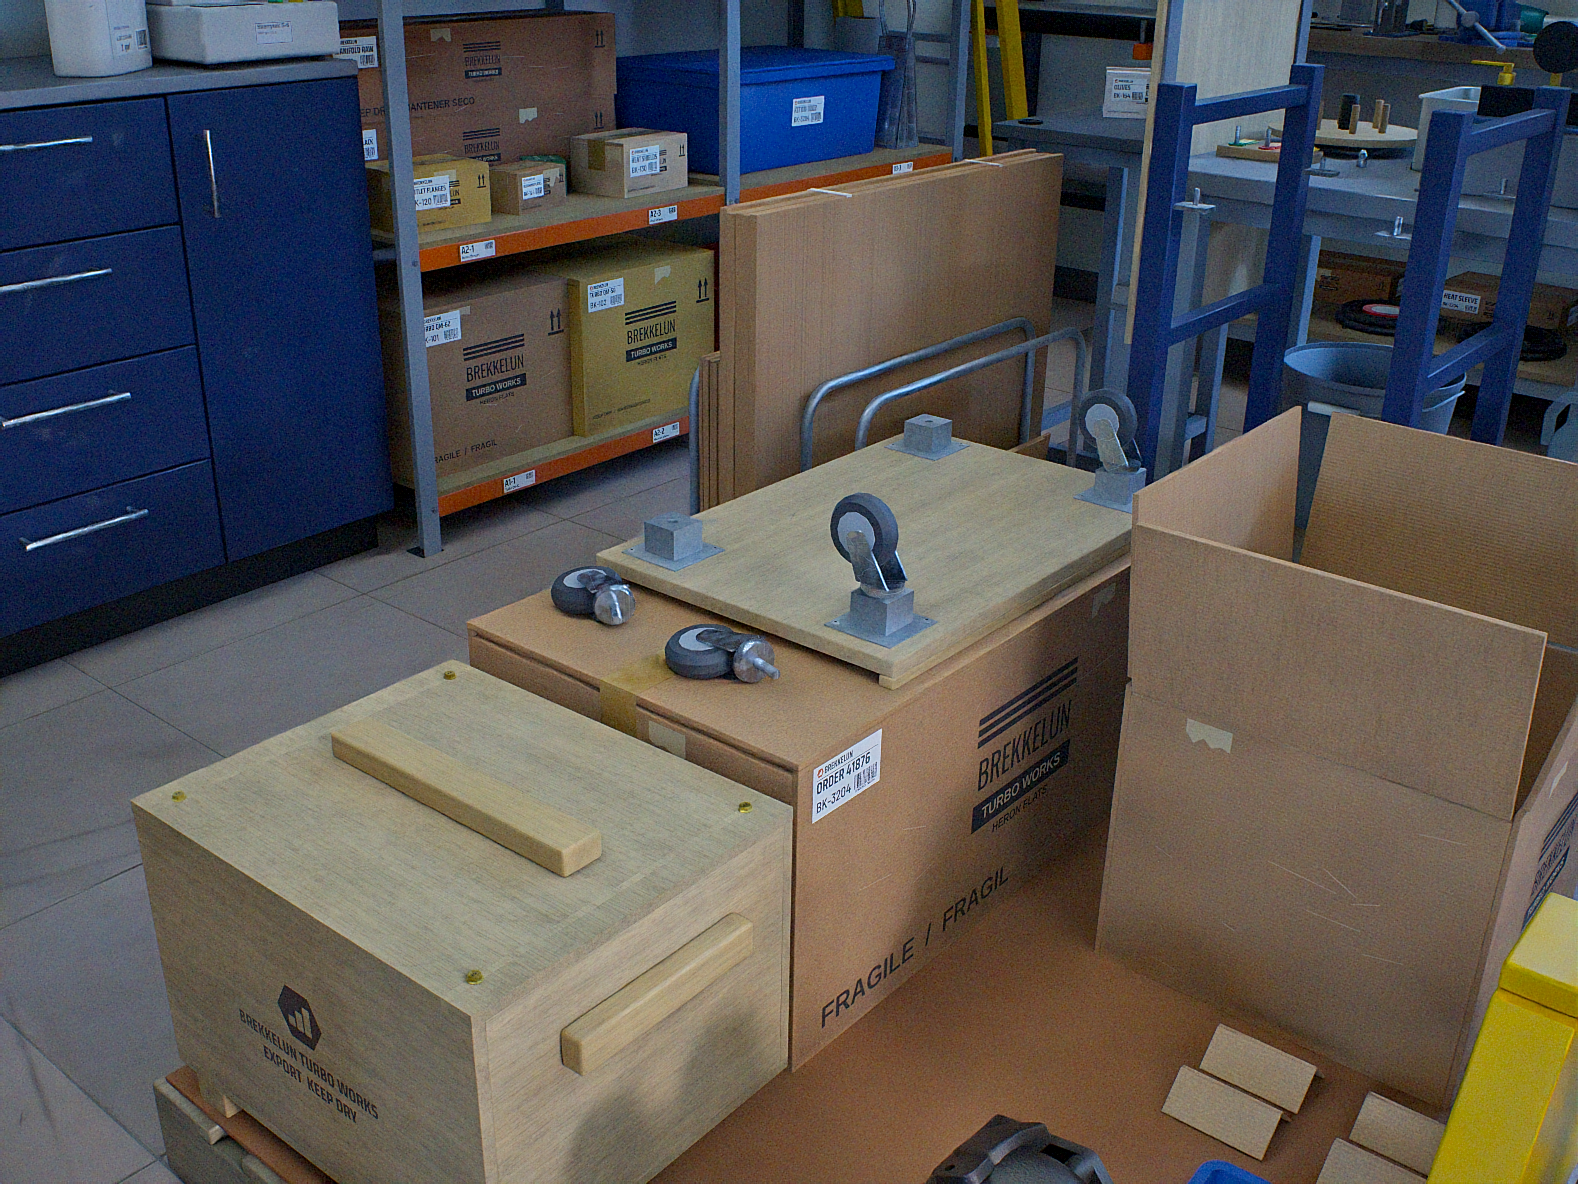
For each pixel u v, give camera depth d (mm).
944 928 1657
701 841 1291
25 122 2221
